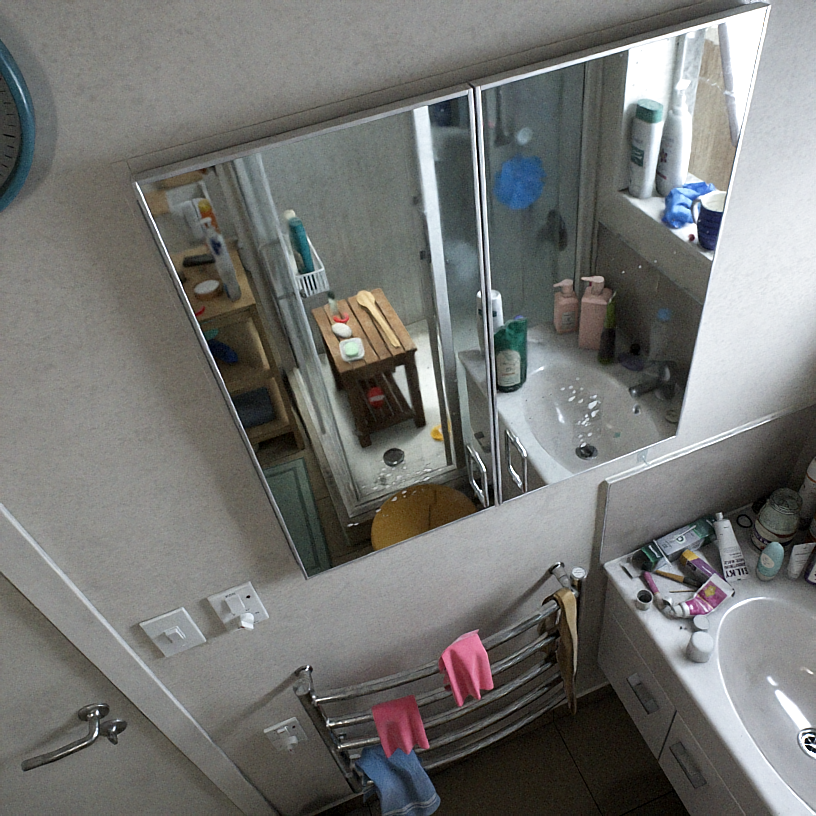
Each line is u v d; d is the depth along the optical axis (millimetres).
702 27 757
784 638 1442
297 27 650
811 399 1415
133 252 733
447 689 1399
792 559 1422
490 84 715
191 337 819
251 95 674
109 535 982
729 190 924
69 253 710
